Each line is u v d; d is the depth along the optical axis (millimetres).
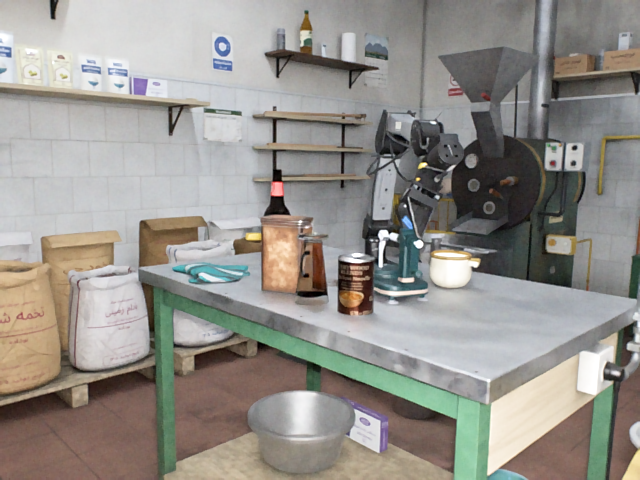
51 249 2796
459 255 1426
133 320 2678
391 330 1026
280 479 1624
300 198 4269
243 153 3856
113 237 2961
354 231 4739
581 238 4237
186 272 1516
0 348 2285
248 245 3204
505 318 1116
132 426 2319
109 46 3140
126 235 3334
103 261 2930
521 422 958
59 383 2457
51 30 2923
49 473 1967
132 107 3272
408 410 2422
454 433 2297
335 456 1695
